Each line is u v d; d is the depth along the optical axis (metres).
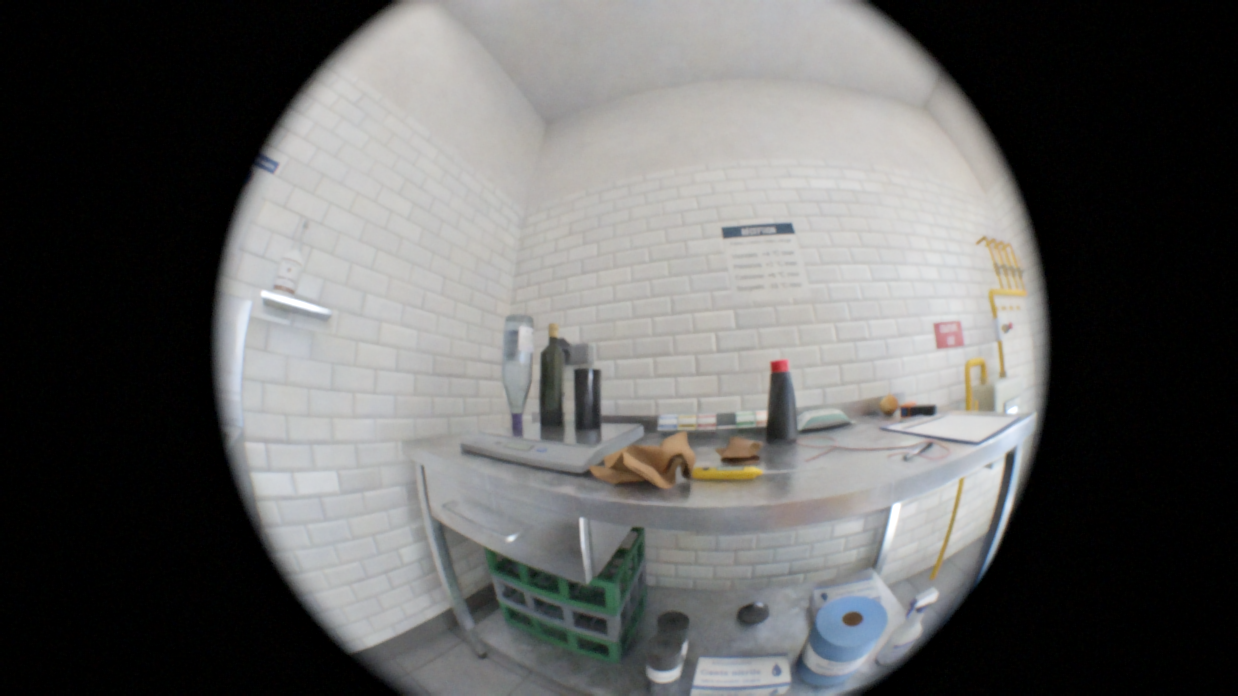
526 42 0.748
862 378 0.693
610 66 1.014
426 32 0.332
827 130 0.824
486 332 1.042
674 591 0.708
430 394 0.745
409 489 0.583
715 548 0.755
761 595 0.591
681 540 0.799
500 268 1.134
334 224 0.376
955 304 0.543
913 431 0.329
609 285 1.044
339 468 0.371
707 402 0.861
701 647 0.406
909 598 0.284
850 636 0.181
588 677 0.304
